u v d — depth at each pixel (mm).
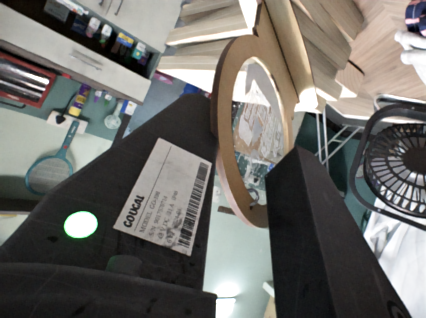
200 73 360
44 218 51
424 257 737
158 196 66
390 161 520
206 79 387
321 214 99
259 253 3232
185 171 76
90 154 1977
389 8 338
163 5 1794
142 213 61
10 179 1758
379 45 413
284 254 100
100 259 51
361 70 504
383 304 87
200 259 62
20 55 1564
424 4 301
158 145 77
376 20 365
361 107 680
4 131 1708
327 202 107
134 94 1769
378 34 390
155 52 1893
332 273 83
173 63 393
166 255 58
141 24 1731
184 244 62
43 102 1636
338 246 93
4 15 1399
